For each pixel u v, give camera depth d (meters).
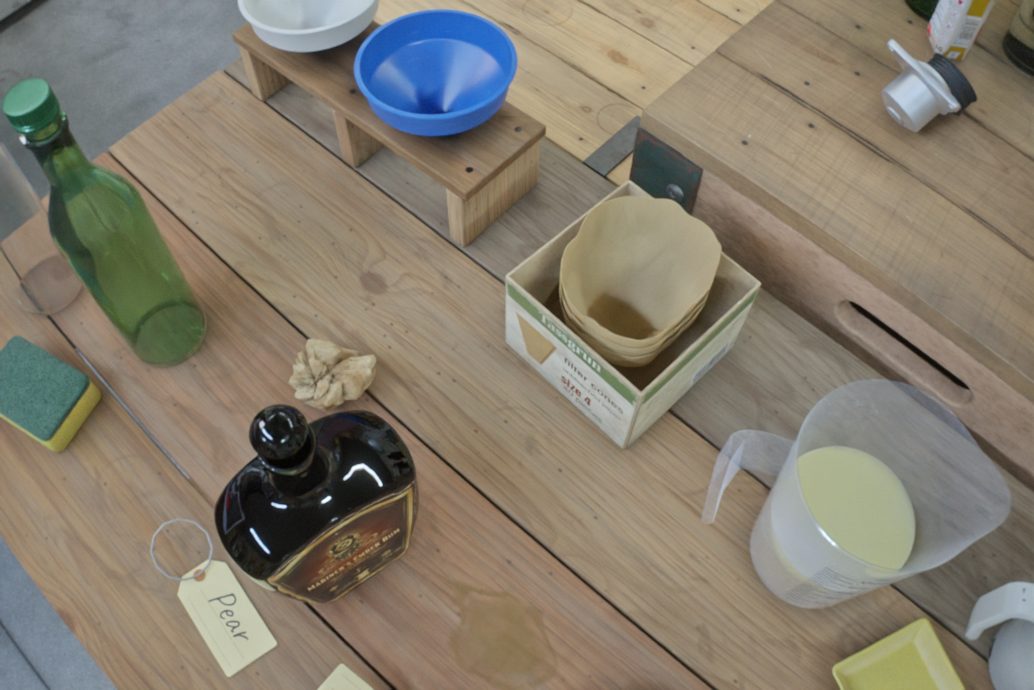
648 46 1.234
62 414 0.651
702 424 0.688
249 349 0.718
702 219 0.816
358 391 0.665
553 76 1.200
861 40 0.827
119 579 0.619
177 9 2.119
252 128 0.840
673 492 0.660
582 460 0.672
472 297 0.744
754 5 1.288
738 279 0.652
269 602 0.615
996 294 0.678
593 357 0.609
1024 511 0.648
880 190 0.729
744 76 0.794
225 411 0.690
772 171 0.737
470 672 0.593
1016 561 0.627
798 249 0.746
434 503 0.655
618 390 0.612
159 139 0.835
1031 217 0.719
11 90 0.477
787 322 0.734
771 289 0.812
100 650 0.592
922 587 0.620
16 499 0.648
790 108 0.775
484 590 0.622
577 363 0.637
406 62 0.732
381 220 0.783
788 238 0.746
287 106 0.854
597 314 0.687
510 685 0.589
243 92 0.865
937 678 0.577
